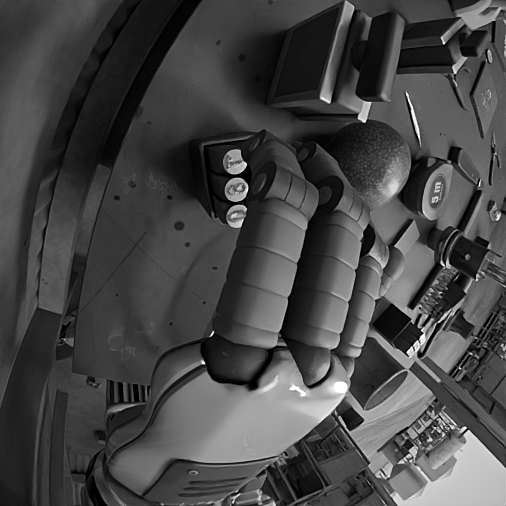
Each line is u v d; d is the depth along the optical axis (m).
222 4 0.138
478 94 0.272
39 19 0.074
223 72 0.165
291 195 0.055
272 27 0.159
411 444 7.301
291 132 0.206
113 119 0.586
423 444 7.325
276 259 0.052
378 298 0.086
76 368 0.219
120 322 0.218
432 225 0.349
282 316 0.052
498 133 0.356
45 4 0.069
